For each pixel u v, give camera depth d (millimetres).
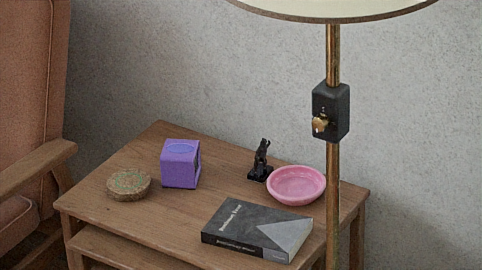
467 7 2245
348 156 2596
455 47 2304
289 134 2662
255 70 2625
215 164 2640
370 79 2459
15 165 2612
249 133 2730
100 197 2554
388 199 2592
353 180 2622
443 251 2576
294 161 2694
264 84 2630
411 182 2532
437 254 2590
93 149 3072
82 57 2922
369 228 2666
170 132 2753
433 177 2492
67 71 2979
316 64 2520
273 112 2656
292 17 1597
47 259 2754
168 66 2770
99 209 2519
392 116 2474
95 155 3079
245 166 2630
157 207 2517
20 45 2648
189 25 2669
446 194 2495
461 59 2310
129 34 2791
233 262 2358
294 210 2491
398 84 2425
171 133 2750
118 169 2638
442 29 2301
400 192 2563
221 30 2623
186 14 2658
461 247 2542
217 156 2666
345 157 2602
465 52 2297
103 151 3053
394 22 2356
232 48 2631
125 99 2909
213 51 2667
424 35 2331
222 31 2623
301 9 1591
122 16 2774
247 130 2729
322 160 2644
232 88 2690
